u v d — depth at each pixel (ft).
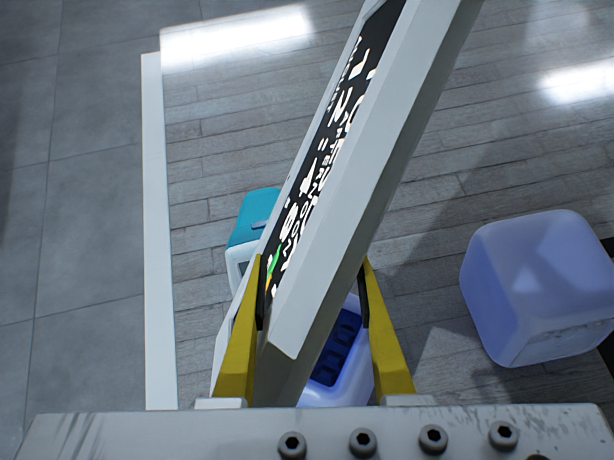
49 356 4.583
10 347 4.661
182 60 2.497
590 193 1.879
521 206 1.872
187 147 2.172
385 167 0.600
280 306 0.572
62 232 5.336
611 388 1.499
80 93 6.541
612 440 0.368
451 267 1.758
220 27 2.619
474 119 2.128
